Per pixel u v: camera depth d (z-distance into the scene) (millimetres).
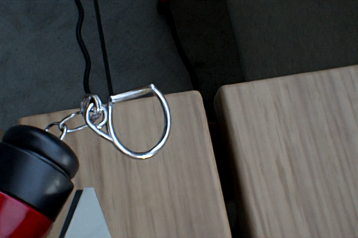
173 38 988
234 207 930
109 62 985
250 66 940
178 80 987
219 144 207
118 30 1005
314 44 652
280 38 767
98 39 995
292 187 186
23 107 946
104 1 1019
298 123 193
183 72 992
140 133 187
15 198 116
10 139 124
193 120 190
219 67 1001
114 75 979
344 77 200
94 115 130
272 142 190
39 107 948
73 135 185
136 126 188
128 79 979
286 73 765
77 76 971
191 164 186
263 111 193
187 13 1027
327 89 198
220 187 186
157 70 989
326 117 195
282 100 195
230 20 1025
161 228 179
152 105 191
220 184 187
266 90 196
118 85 974
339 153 191
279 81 197
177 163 185
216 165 189
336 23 584
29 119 186
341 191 187
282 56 771
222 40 1018
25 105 947
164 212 180
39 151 122
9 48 975
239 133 190
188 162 186
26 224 117
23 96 952
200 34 1017
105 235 107
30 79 962
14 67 965
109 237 106
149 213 180
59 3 1009
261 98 195
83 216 116
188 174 185
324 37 620
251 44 913
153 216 180
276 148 190
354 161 191
